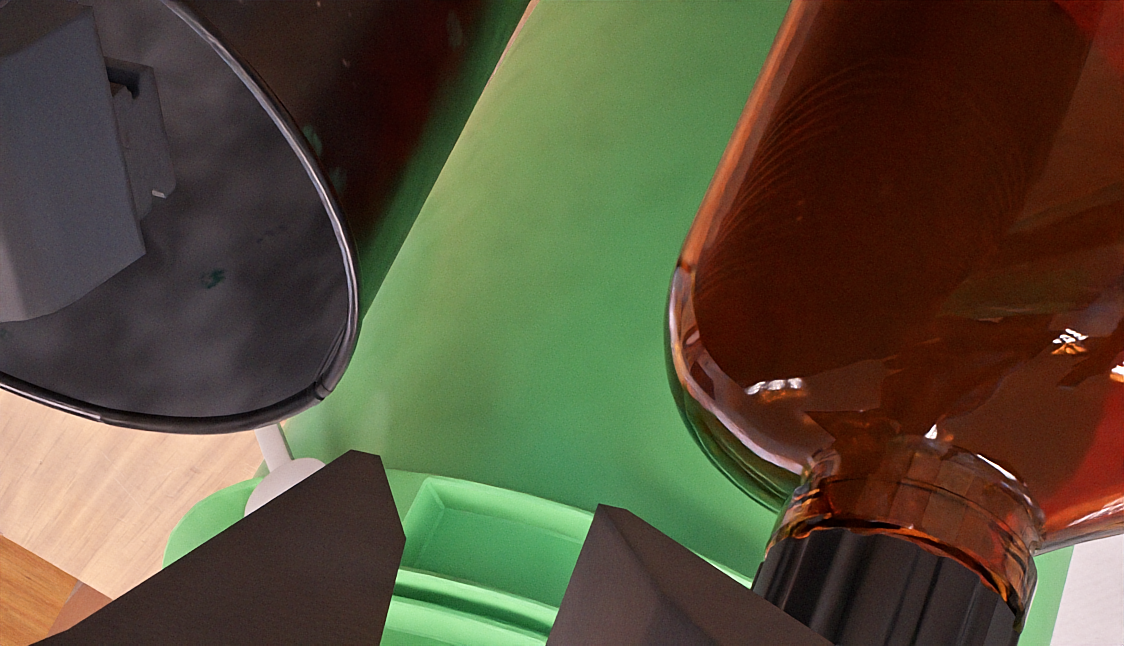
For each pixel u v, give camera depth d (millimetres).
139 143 130
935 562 237
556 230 378
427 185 250
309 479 95
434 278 388
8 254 123
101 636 66
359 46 222
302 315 275
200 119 309
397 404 367
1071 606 2147
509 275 375
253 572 78
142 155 131
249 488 366
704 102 387
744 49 394
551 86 411
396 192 236
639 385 351
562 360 357
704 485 342
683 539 336
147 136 131
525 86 419
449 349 369
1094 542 2037
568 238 375
